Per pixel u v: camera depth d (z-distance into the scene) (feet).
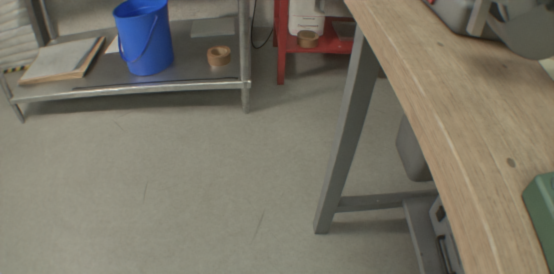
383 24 1.242
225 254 3.593
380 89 5.748
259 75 5.911
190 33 5.709
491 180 0.702
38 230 3.553
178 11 6.152
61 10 5.683
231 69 4.908
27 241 3.407
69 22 5.939
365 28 1.422
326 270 3.474
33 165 4.320
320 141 4.831
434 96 0.925
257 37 6.732
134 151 4.611
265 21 6.477
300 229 3.842
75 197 3.988
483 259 0.604
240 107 5.304
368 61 2.063
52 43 5.775
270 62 6.210
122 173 4.325
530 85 1.032
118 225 3.758
